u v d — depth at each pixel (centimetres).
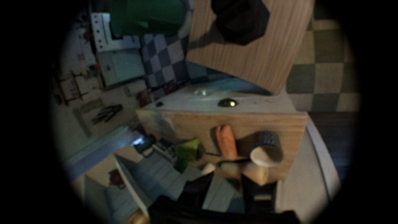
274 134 24.0
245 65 38.4
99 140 141.9
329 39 46.7
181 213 7.1
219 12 22.4
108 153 94.6
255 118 28.5
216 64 44.6
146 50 172.8
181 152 44.0
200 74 135.4
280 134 25.9
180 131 52.8
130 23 63.4
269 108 32.8
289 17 22.1
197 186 9.9
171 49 141.5
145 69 196.0
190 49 47.7
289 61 28.8
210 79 131.1
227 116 33.5
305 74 71.8
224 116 34.1
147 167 70.9
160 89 119.5
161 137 72.2
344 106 56.0
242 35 32.8
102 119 156.1
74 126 109.1
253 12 22.2
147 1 59.6
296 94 83.8
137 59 171.6
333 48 47.5
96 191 37.8
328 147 76.6
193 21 39.9
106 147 108.7
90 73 120.4
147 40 160.0
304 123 20.8
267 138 22.9
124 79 153.0
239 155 38.3
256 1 24.2
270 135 23.7
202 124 41.4
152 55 169.2
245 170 30.3
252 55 35.2
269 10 24.3
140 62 177.1
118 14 75.3
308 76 70.7
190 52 48.4
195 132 46.2
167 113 52.0
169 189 50.9
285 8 21.2
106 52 119.8
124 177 39.0
